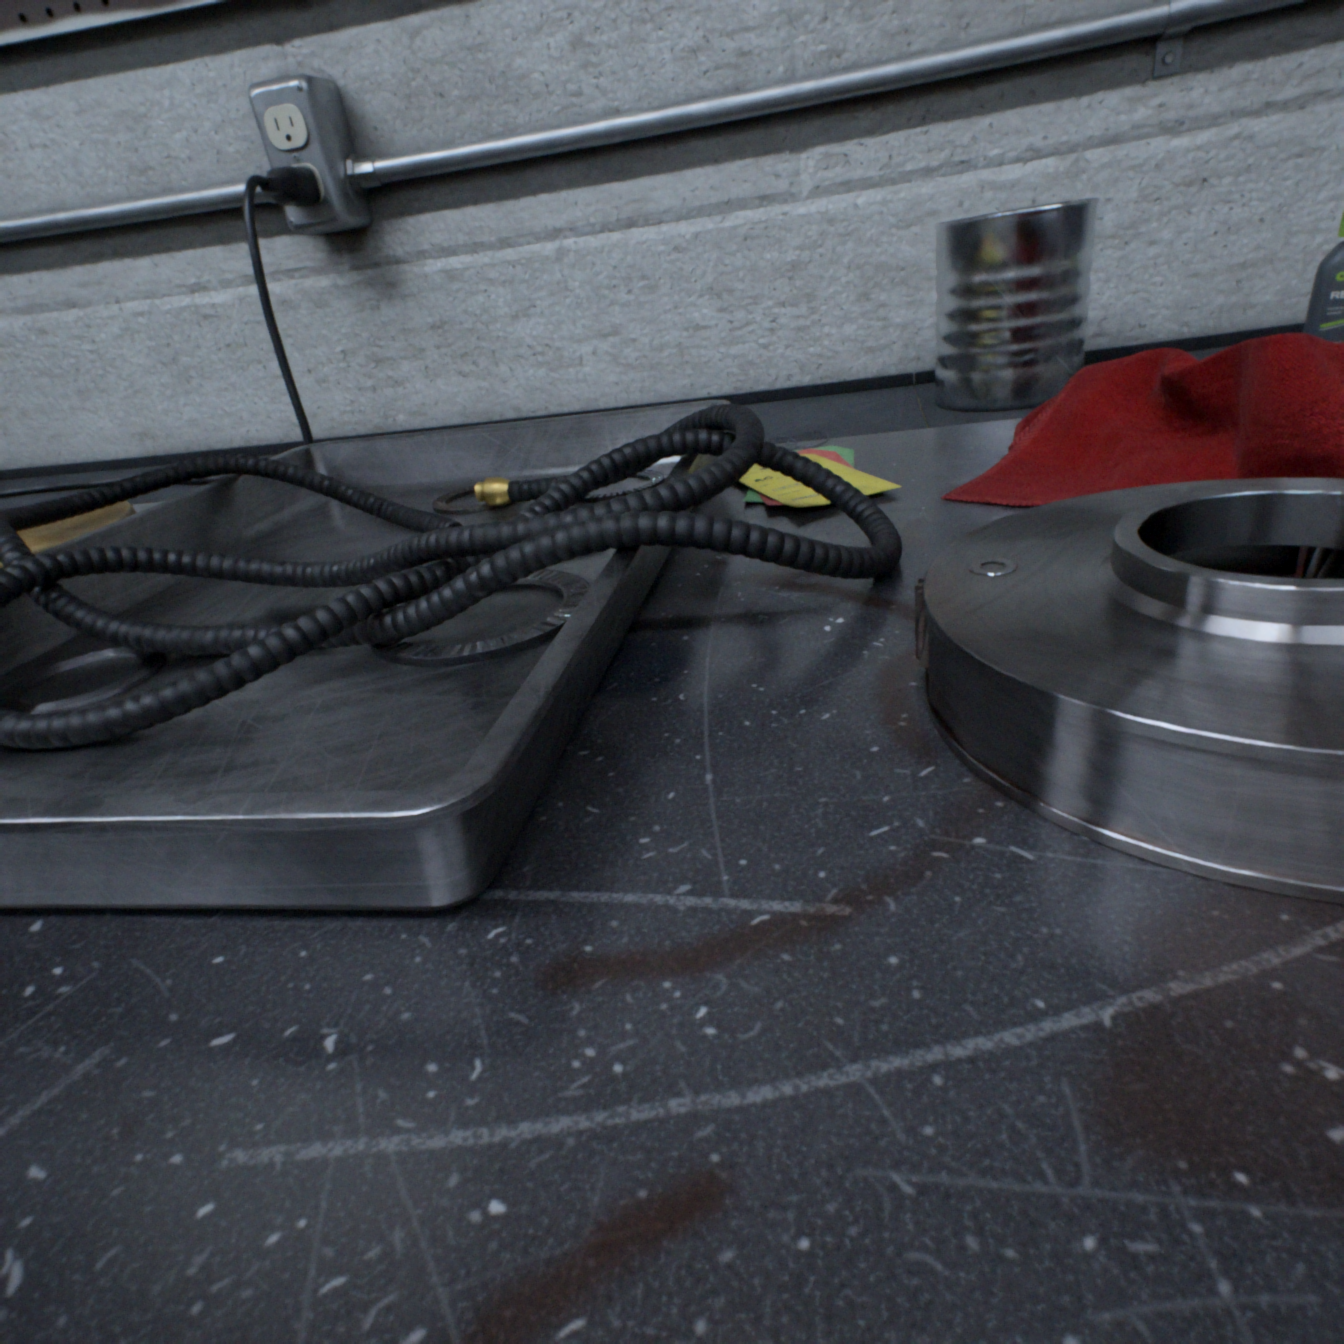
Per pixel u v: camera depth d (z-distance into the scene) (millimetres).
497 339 802
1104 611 229
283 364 676
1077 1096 148
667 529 306
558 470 597
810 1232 134
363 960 201
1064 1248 128
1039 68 648
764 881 205
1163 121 650
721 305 755
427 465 616
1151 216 676
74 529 528
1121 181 669
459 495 581
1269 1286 121
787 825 223
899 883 199
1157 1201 132
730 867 211
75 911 233
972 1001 167
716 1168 145
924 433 578
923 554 381
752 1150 147
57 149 797
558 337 791
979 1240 130
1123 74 642
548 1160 150
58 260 843
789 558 314
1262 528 261
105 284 845
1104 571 248
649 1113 155
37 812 200
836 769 243
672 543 310
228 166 777
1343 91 627
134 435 913
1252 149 649
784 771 245
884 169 691
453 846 195
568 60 696
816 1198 138
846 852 211
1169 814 188
